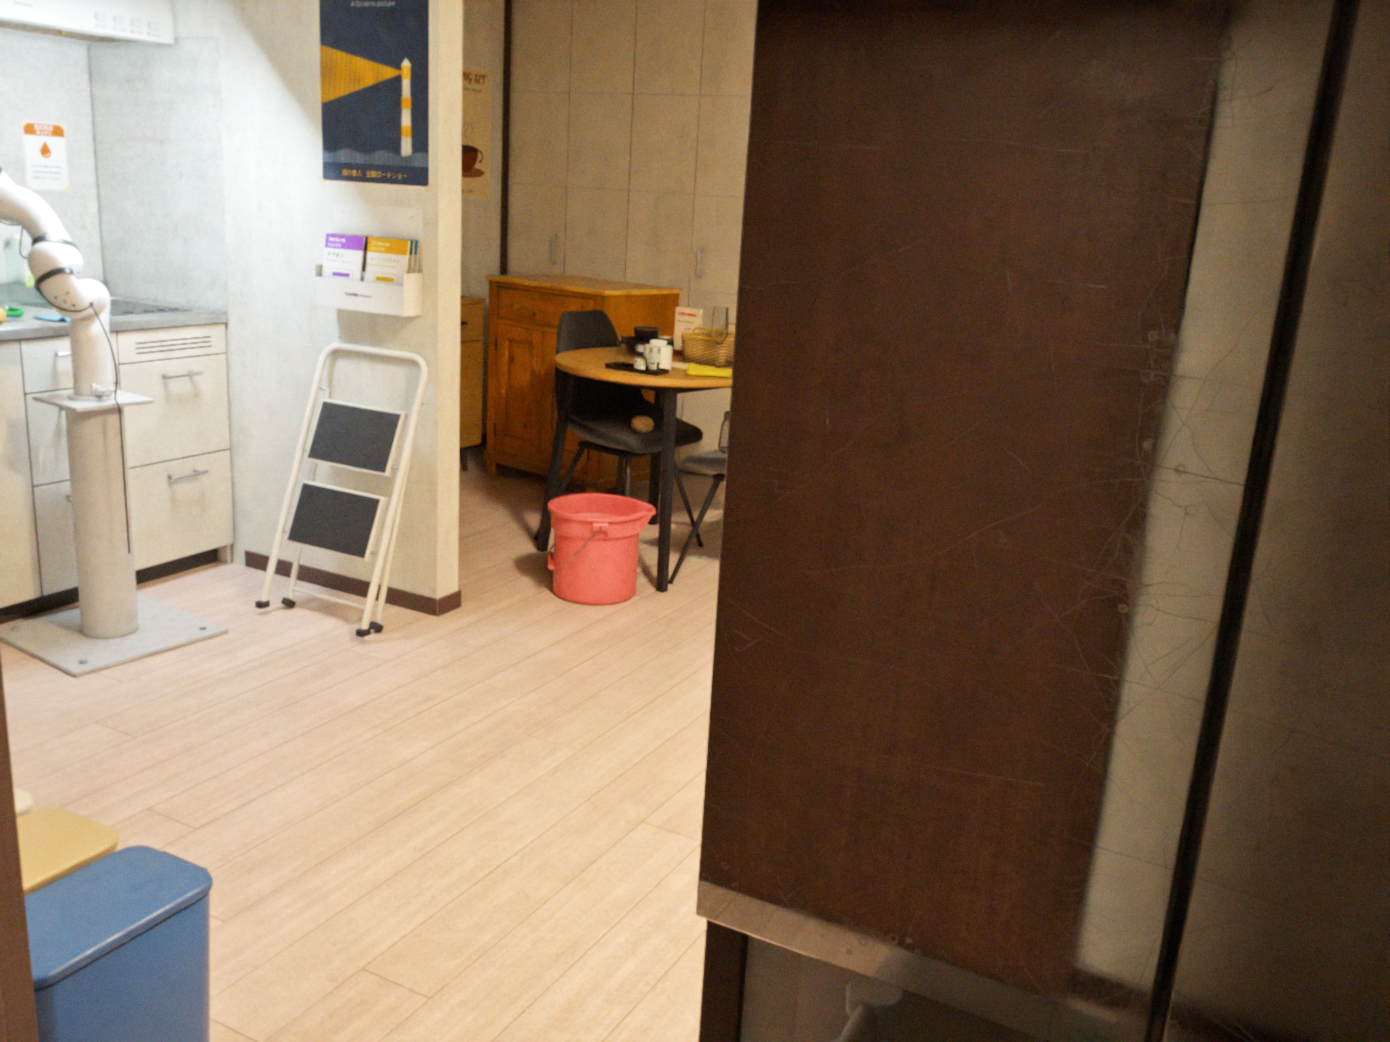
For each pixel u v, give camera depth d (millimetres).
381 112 3435
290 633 3519
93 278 4088
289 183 3652
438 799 2629
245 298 3836
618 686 3284
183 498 3859
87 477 3240
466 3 5509
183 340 3755
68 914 1512
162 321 3664
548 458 5288
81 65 3919
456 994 2003
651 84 5495
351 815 2542
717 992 723
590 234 5805
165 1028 1582
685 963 2120
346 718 2992
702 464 3996
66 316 3092
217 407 3916
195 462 3876
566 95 5712
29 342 3310
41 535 3441
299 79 3552
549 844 2476
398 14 3339
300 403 3818
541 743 2921
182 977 1590
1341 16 359
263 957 2067
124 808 2516
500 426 5462
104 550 3301
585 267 5856
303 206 3645
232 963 2047
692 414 5746
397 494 3492
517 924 2202
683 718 3108
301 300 3726
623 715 3105
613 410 4654
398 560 3759
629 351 4538
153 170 3903
